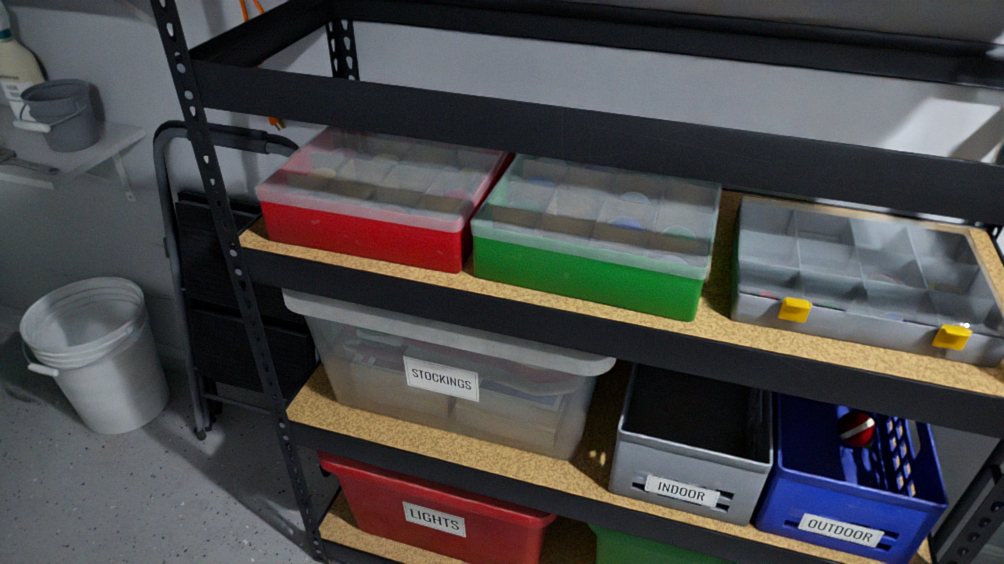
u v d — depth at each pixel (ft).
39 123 4.679
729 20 3.560
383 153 3.985
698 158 2.544
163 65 4.895
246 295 3.773
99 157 4.946
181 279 5.649
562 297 3.276
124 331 5.921
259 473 6.117
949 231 3.777
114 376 6.037
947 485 5.026
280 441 4.559
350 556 5.250
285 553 5.499
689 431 4.360
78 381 5.934
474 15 3.968
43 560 5.421
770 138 2.420
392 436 4.332
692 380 4.723
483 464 4.166
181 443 6.376
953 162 2.284
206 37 4.648
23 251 6.756
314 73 4.563
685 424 4.407
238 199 5.456
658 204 3.729
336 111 2.896
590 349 3.263
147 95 5.103
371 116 2.859
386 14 4.124
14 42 4.918
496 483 4.124
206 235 5.337
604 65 3.956
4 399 6.789
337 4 4.179
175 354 6.958
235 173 5.302
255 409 6.124
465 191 3.635
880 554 3.629
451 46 4.165
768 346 3.012
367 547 5.209
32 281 7.021
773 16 3.542
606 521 4.023
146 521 5.715
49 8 4.896
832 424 4.415
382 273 3.419
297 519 5.748
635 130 2.552
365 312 3.731
